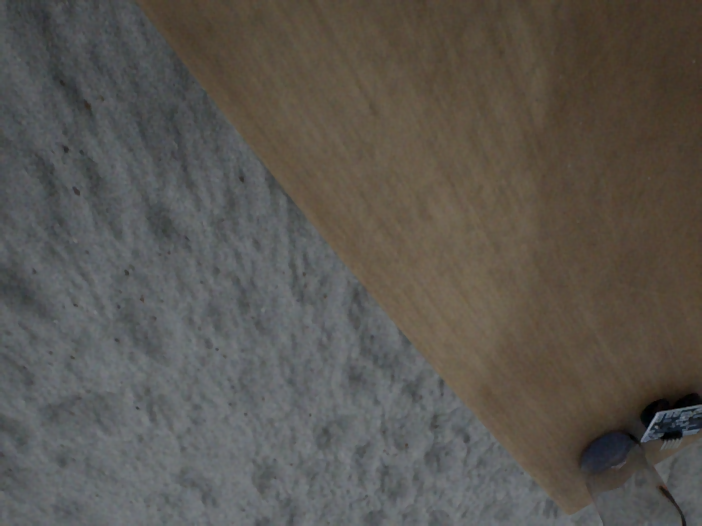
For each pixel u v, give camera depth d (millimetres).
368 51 148
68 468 1247
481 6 144
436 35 147
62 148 759
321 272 905
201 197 806
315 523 1534
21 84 711
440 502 1516
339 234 182
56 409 1106
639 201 189
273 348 1018
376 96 155
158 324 963
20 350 995
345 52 147
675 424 268
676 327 234
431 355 227
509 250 194
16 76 705
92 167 775
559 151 172
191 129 744
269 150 162
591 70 158
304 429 1204
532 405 260
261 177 790
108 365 1027
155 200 807
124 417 1133
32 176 784
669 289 218
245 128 158
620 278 211
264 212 825
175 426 1164
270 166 166
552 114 164
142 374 1047
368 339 1021
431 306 207
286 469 1316
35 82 709
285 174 167
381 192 173
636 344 238
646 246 202
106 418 1132
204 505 1406
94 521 1418
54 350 997
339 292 937
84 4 659
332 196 173
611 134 171
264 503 1425
